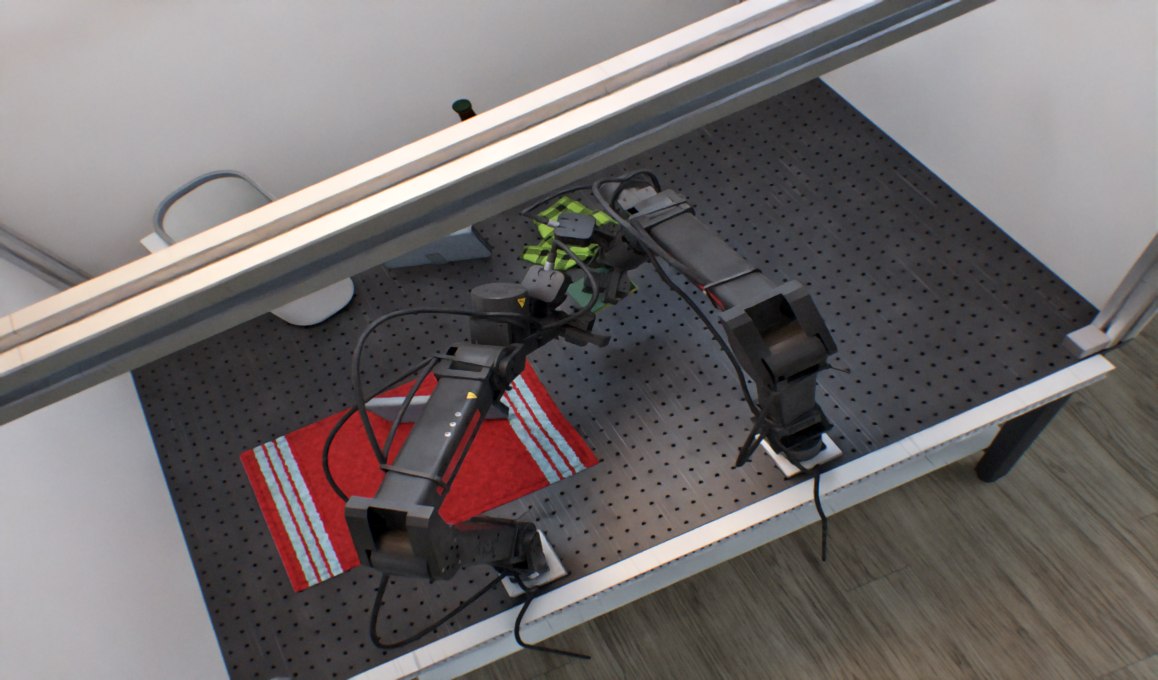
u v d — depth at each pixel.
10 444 1.159
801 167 1.517
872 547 2.021
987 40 1.116
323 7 1.310
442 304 1.527
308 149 1.540
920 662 1.882
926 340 1.309
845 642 1.932
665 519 1.253
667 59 0.432
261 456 1.442
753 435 0.971
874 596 1.967
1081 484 1.997
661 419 1.332
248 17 1.279
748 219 1.487
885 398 1.276
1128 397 2.073
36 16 1.162
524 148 0.417
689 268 0.955
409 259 1.557
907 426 1.249
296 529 1.361
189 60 1.303
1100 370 1.235
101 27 1.208
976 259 1.359
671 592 2.063
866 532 2.041
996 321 1.301
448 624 1.241
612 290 1.173
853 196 1.464
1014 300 1.312
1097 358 1.245
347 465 1.400
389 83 1.481
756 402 1.146
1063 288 1.305
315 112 1.475
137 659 1.113
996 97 1.174
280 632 1.294
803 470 1.149
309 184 1.614
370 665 1.234
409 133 1.598
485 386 0.974
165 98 1.343
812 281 1.399
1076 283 1.285
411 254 1.539
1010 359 1.267
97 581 1.140
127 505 1.313
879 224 1.427
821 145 1.532
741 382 1.084
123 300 0.433
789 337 0.911
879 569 1.994
